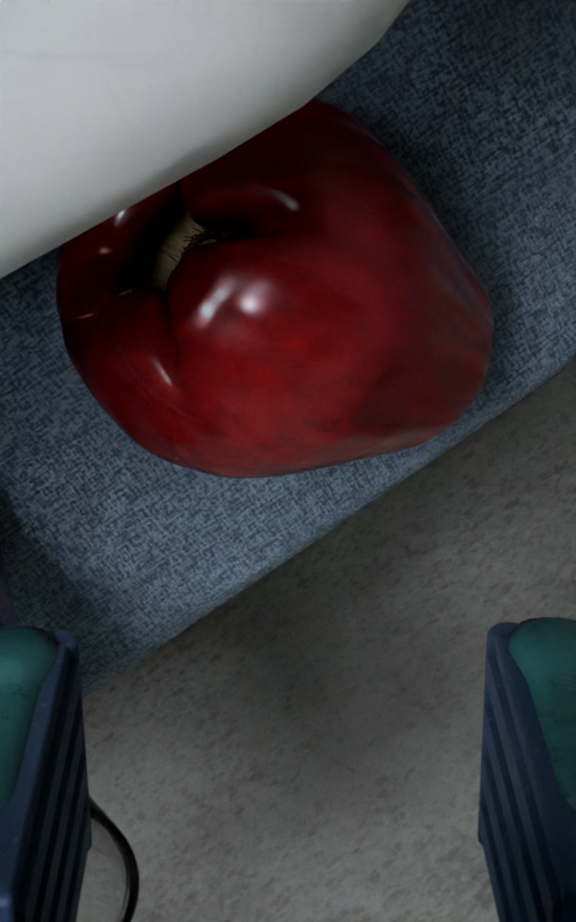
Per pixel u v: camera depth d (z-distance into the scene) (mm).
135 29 155
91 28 154
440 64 337
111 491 362
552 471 613
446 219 356
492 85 344
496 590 592
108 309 296
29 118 154
